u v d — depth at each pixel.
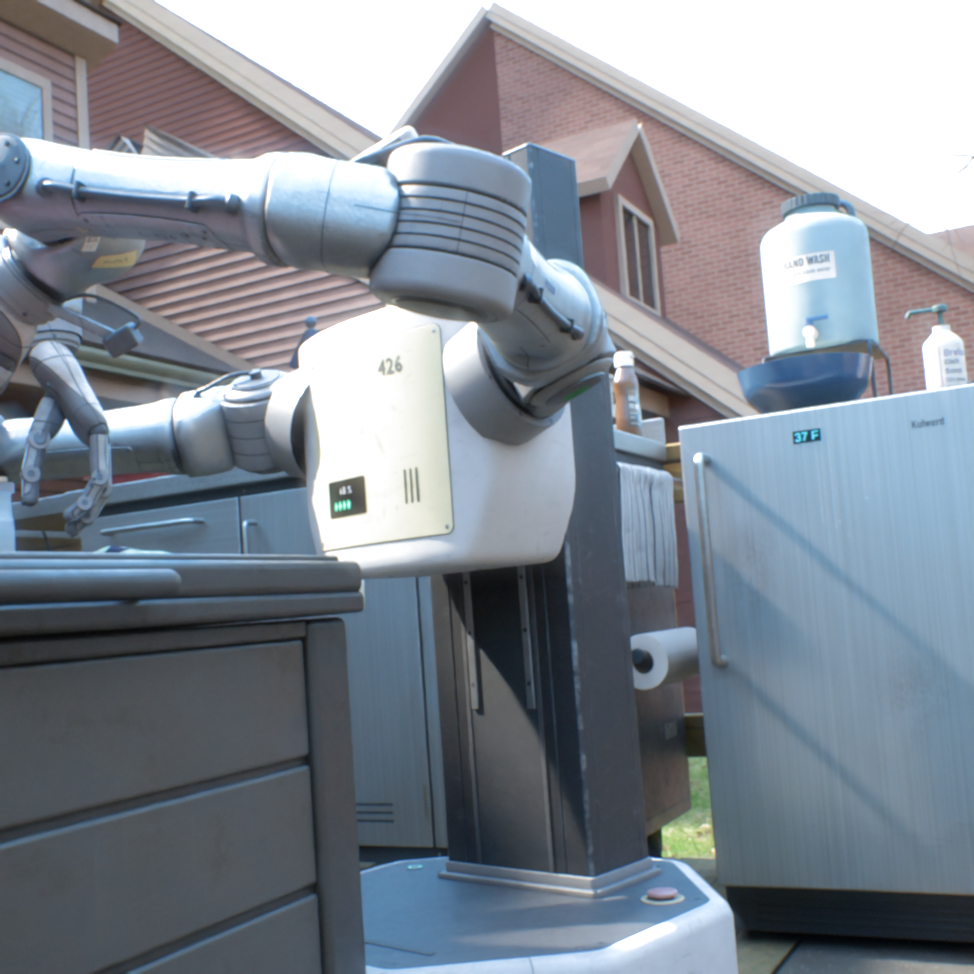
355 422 1.319
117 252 0.941
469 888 1.409
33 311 0.940
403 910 1.328
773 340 2.319
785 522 1.966
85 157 0.842
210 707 0.943
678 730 2.577
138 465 1.486
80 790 0.816
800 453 1.959
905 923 1.898
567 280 1.012
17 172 0.845
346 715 1.096
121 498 2.616
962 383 2.029
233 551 2.474
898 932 1.903
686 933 1.190
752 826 1.972
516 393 1.208
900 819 1.863
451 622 1.482
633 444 2.474
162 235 0.844
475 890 1.396
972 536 1.829
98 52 9.718
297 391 1.399
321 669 1.068
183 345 9.315
